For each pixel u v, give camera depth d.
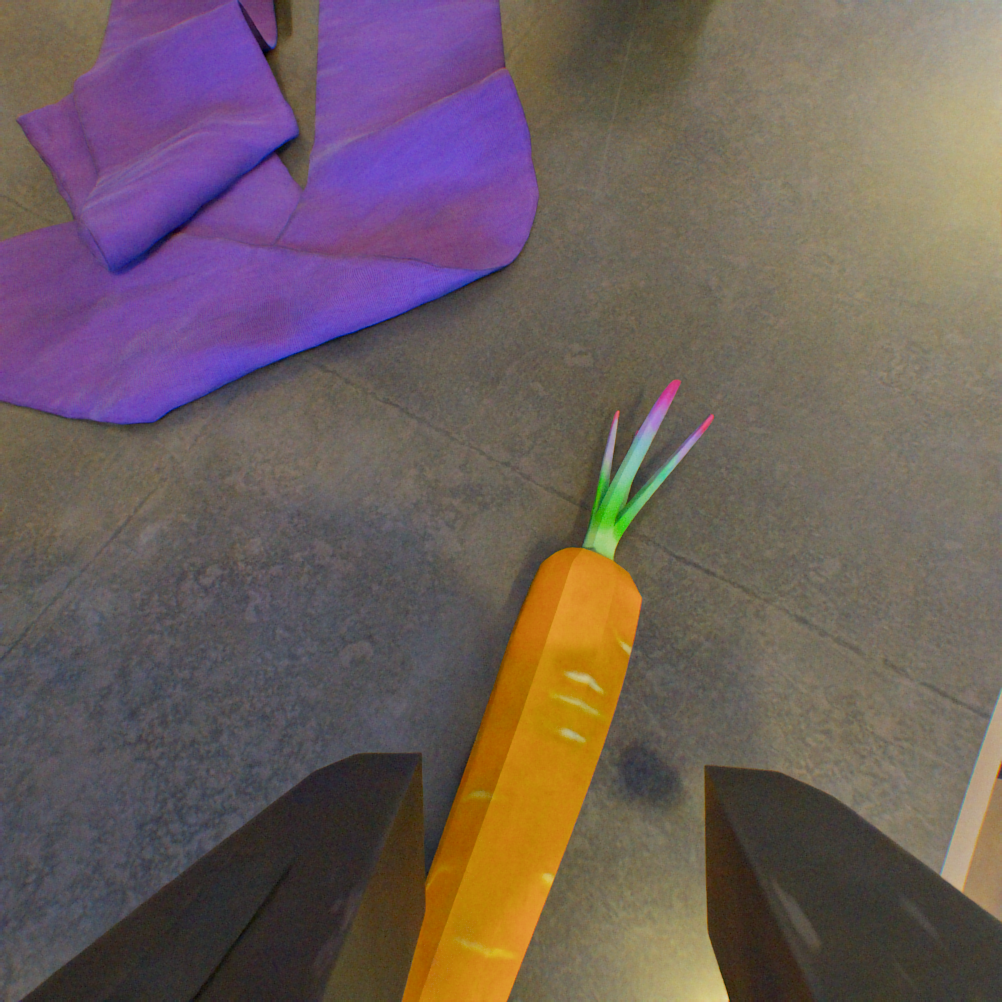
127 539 0.192
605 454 0.171
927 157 0.210
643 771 0.150
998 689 0.149
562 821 0.128
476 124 0.221
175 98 0.253
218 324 0.207
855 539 0.166
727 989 0.080
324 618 0.175
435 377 0.202
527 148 0.227
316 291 0.209
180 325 0.212
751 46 0.240
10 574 0.192
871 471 0.172
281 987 0.055
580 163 0.230
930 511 0.166
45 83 0.281
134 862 0.157
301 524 0.187
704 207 0.215
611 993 0.136
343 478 0.191
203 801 0.160
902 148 0.213
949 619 0.156
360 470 0.192
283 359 0.212
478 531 0.179
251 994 0.055
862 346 0.187
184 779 0.163
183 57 0.248
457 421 0.194
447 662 0.166
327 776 0.086
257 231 0.233
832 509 0.169
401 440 0.194
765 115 0.226
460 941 0.118
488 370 0.200
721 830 0.079
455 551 0.178
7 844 0.163
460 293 0.214
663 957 0.137
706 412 0.185
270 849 0.072
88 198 0.232
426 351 0.206
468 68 0.253
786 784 0.082
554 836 0.126
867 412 0.179
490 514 0.181
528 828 0.123
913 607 0.158
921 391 0.179
